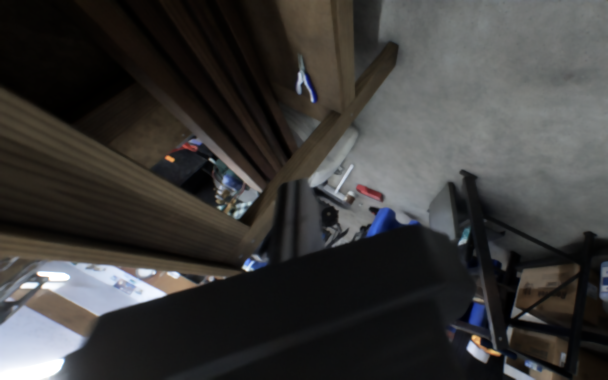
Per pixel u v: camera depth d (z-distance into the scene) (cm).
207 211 37.9
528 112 85.7
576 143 87.9
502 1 62.6
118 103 60.3
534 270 167.9
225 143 71.2
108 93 59.1
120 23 39.9
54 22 48.6
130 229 28.0
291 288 6.4
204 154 235.6
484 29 69.7
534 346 137.3
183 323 5.9
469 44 75.0
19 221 19.4
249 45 58.8
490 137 103.1
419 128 117.7
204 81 56.4
